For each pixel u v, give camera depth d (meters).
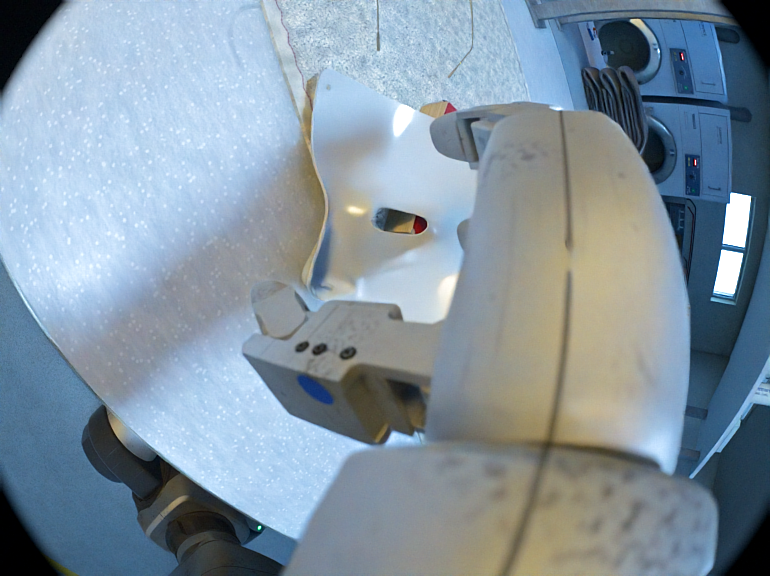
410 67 0.227
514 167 0.050
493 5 0.304
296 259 0.195
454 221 0.211
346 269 0.199
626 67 0.572
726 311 2.950
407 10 0.213
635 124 0.591
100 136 0.102
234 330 0.173
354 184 0.195
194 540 0.239
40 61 0.059
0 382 0.430
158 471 0.296
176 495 0.268
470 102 0.288
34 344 0.543
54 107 0.077
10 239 0.075
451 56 0.260
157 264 0.137
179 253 0.145
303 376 0.067
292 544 1.314
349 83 0.171
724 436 0.530
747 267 2.438
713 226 2.629
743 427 1.878
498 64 0.319
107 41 0.085
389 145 0.204
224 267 0.164
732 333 2.982
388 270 0.208
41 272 0.091
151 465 0.291
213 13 0.122
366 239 0.193
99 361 0.118
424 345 0.063
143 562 0.750
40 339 0.560
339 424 0.077
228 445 0.175
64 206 0.096
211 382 0.165
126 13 0.086
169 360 0.147
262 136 0.165
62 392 0.614
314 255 0.177
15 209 0.074
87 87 0.088
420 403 0.079
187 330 0.153
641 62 1.933
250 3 0.134
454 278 0.213
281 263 0.188
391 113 0.196
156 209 0.133
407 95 0.230
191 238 0.149
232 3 0.127
